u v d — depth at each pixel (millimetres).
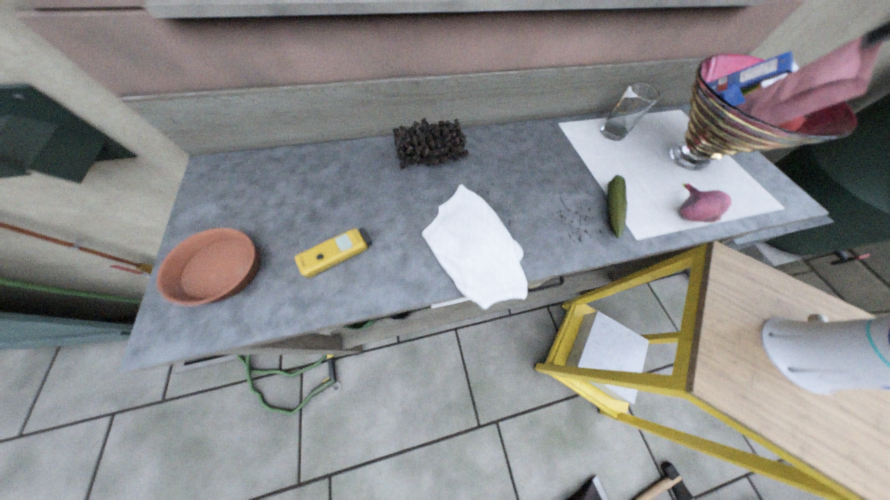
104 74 355
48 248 639
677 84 619
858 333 374
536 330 1220
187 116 422
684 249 765
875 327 362
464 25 405
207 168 476
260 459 929
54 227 585
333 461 939
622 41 493
